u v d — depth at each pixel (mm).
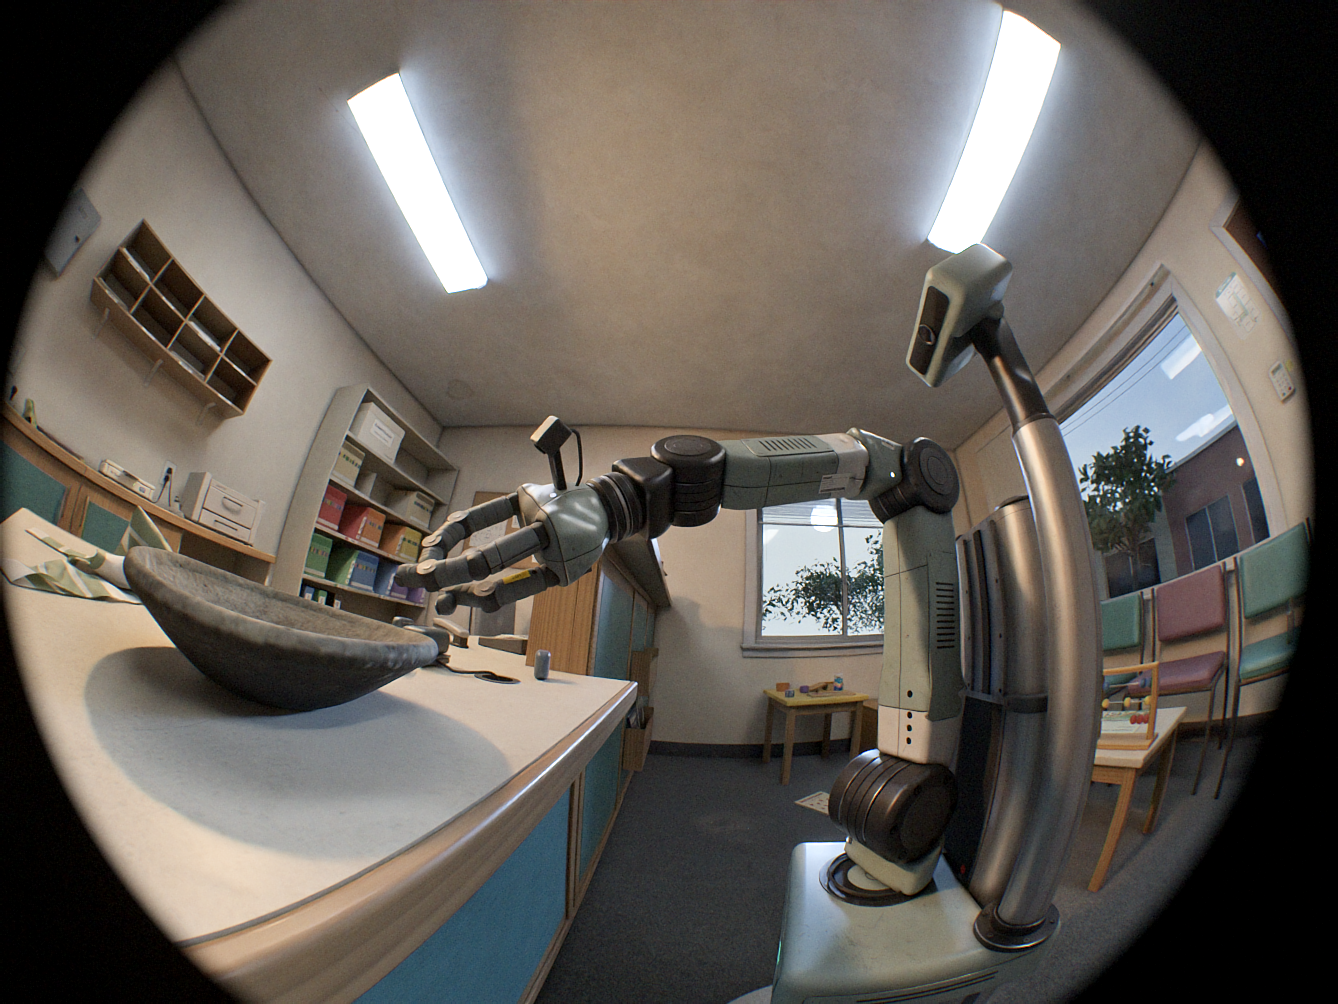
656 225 1351
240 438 1133
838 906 184
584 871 568
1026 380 220
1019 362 231
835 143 856
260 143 466
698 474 326
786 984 97
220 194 499
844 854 276
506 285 1681
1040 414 203
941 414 2289
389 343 2044
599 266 1581
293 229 1023
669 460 327
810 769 1696
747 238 1365
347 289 1536
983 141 553
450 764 156
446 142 884
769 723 1985
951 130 610
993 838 147
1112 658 821
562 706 372
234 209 637
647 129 925
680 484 332
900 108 623
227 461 1059
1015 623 239
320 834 53
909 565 345
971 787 227
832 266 1416
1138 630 637
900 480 368
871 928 135
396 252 1376
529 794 151
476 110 778
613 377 2413
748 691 2182
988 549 309
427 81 595
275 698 112
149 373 491
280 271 1131
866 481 377
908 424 2493
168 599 60
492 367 2342
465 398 2703
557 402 2726
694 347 2087
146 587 53
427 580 207
